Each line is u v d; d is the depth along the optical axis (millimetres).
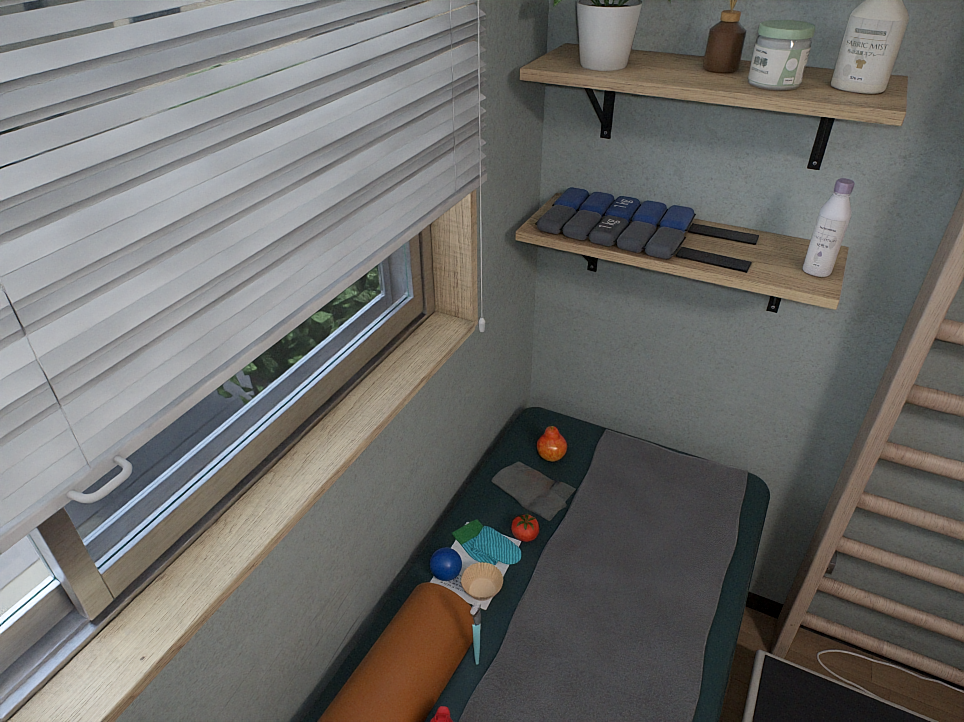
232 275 732
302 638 1131
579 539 1428
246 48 662
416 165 993
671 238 1287
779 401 1561
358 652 1236
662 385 1687
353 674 1155
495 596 1326
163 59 591
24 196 511
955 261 1117
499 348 1593
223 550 937
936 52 1095
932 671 1648
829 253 1188
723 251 1303
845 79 1050
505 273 1501
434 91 985
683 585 1336
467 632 1228
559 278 1658
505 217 1418
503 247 1452
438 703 1160
